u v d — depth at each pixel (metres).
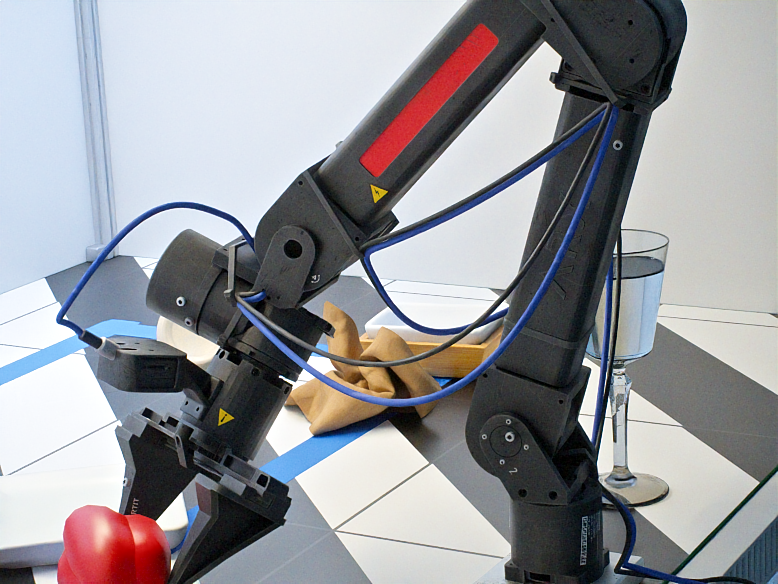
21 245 2.181
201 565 1.272
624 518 1.288
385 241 1.233
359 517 1.454
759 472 1.505
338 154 1.243
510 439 1.234
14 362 1.894
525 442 1.235
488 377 1.242
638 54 1.145
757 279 1.930
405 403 1.152
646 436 1.598
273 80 2.145
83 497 1.484
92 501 1.474
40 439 1.665
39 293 2.152
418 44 2.048
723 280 1.948
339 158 1.243
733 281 1.943
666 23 1.153
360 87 2.094
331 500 1.491
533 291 1.222
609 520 1.424
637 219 1.977
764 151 1.894
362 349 1.695
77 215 2.265
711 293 1.958
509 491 1.247
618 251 1.356
